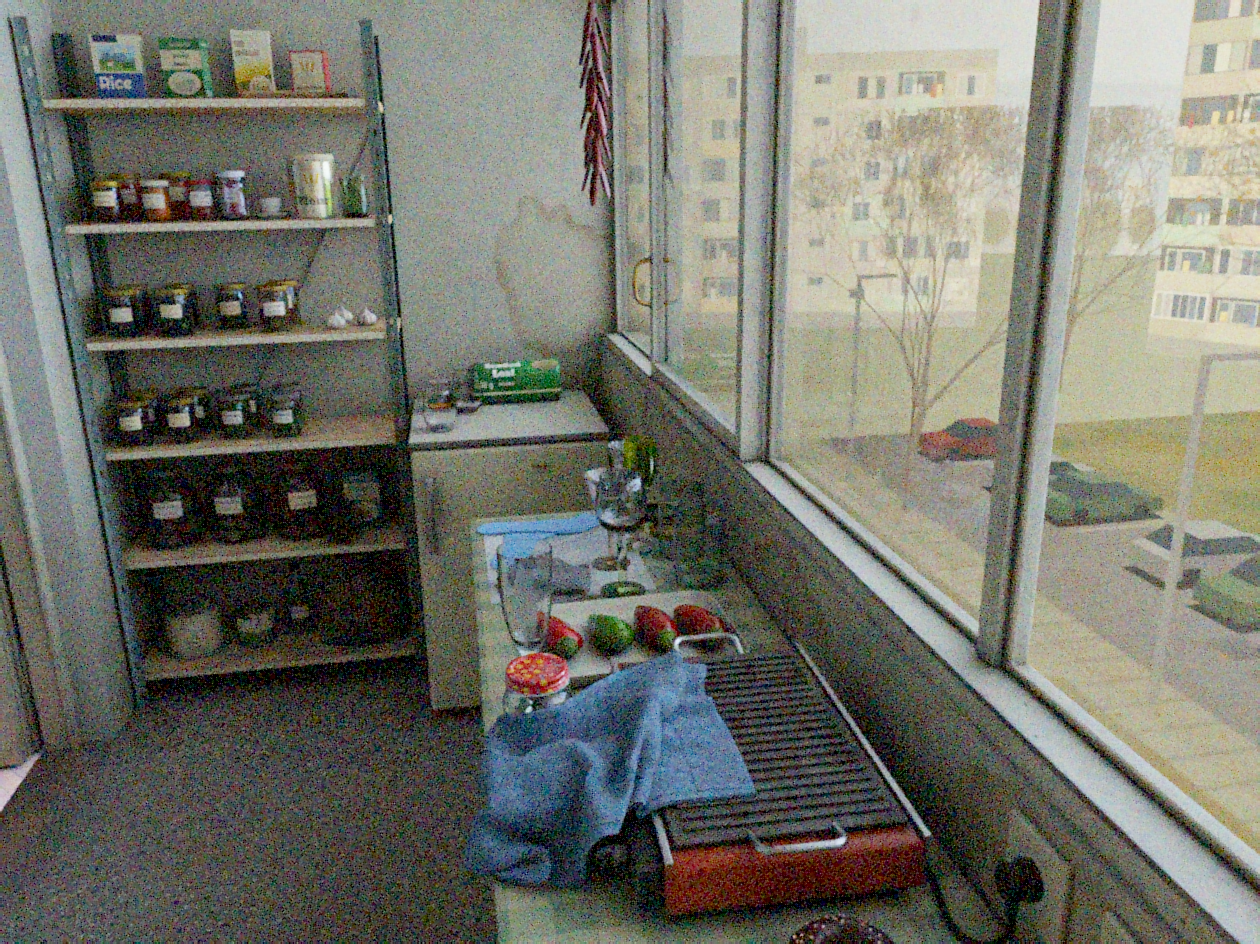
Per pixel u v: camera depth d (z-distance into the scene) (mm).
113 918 2128
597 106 2601
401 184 2982
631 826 930
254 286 2991
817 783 967
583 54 2588
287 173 2752
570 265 3141
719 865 876
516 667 1113
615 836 1026
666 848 884
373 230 3005
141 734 2839
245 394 2863
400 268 3051
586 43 2541
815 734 1050
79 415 2712
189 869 2277
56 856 2328
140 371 3002
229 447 2812
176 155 2851
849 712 1260
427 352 3139
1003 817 901
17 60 2467
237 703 3000
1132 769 820
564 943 883
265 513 3194
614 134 3017
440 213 3026
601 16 2947
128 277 2921
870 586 1193
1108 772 831
